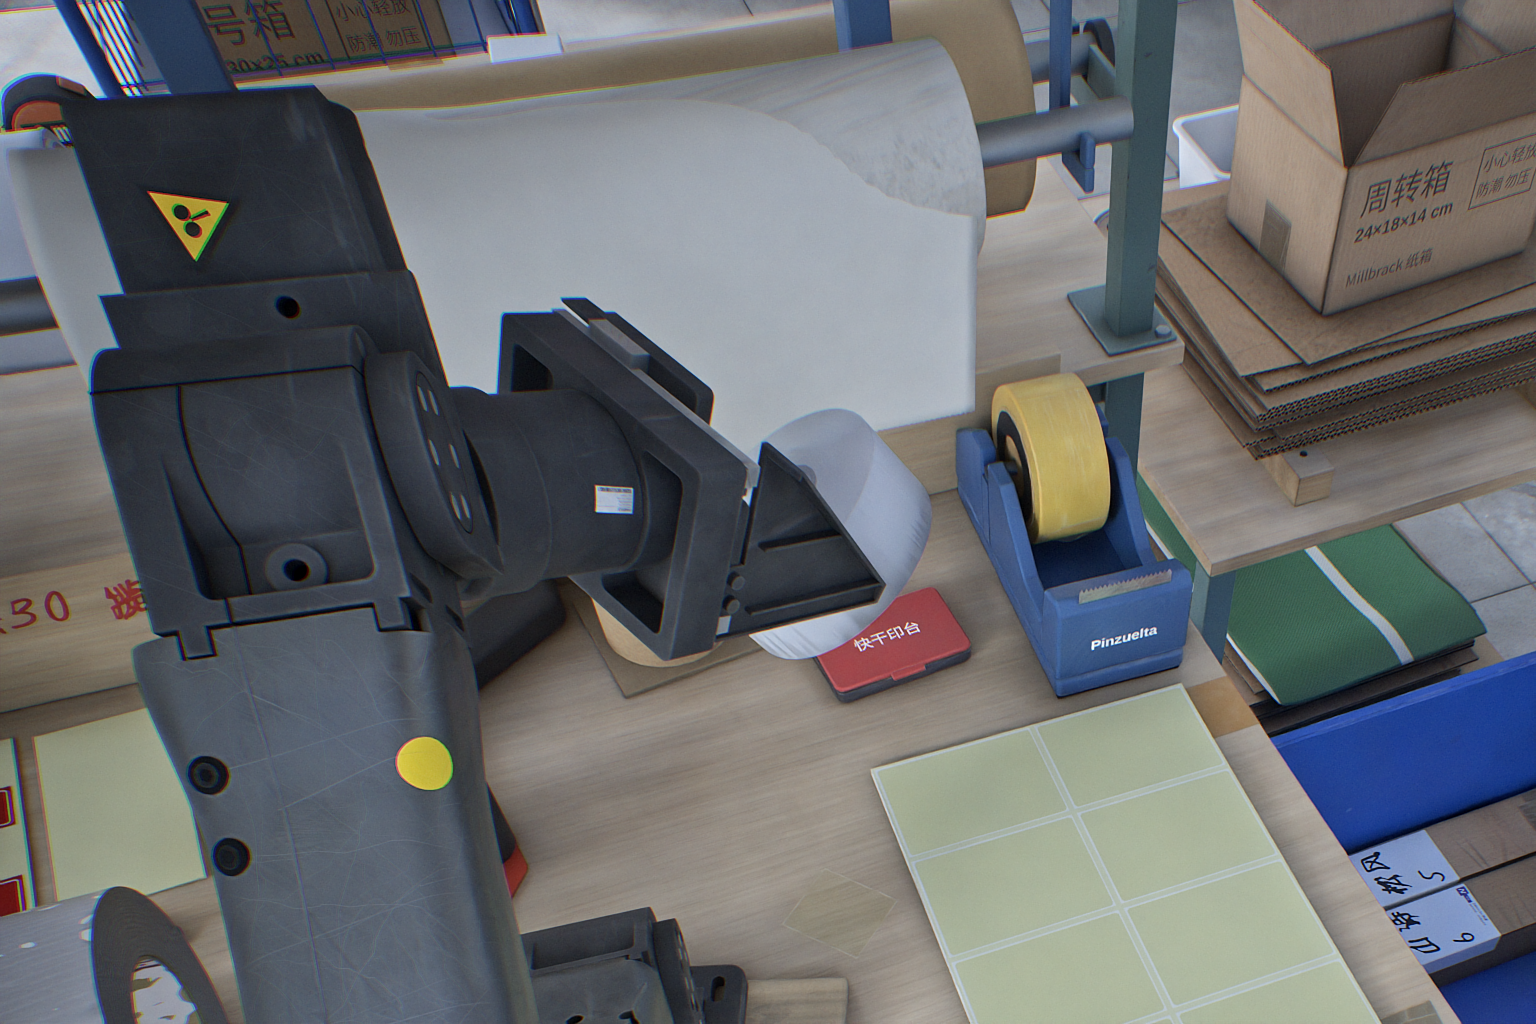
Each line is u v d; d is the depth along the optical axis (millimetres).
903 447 981
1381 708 1387
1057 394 894
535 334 468
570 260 659
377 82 917
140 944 668
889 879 826
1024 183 1067
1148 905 814
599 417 453
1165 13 955
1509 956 1553
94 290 599
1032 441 881
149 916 689
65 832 825
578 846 833
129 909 669
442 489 337
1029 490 909
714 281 691
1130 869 828
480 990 327
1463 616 1733
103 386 315
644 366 478
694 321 699
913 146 701
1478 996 1539
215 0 2166
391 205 630
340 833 321
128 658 877
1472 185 1326
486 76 927
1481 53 1389
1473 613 1737
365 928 320
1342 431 1386
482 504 389
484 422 423
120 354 322
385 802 322
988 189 1058
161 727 317
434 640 331
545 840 834
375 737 321
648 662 909
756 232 687
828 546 521
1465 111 1241
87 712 878
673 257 677
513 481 424
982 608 959
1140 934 802
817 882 823
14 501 979
